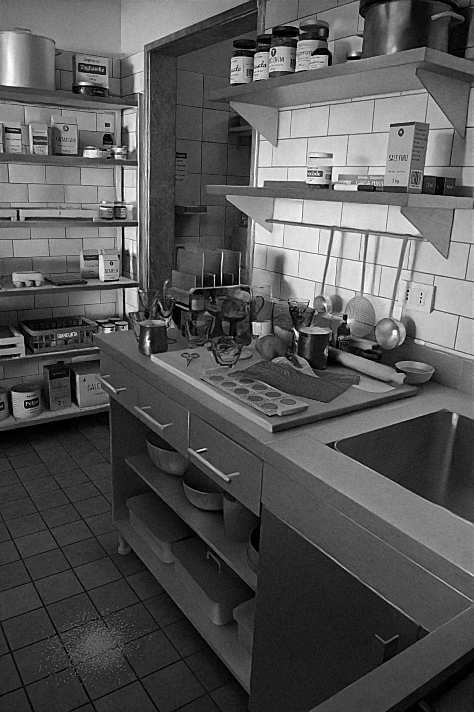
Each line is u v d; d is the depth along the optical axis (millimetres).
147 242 3085
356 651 1006
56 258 3186
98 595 1964
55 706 1524
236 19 2184
